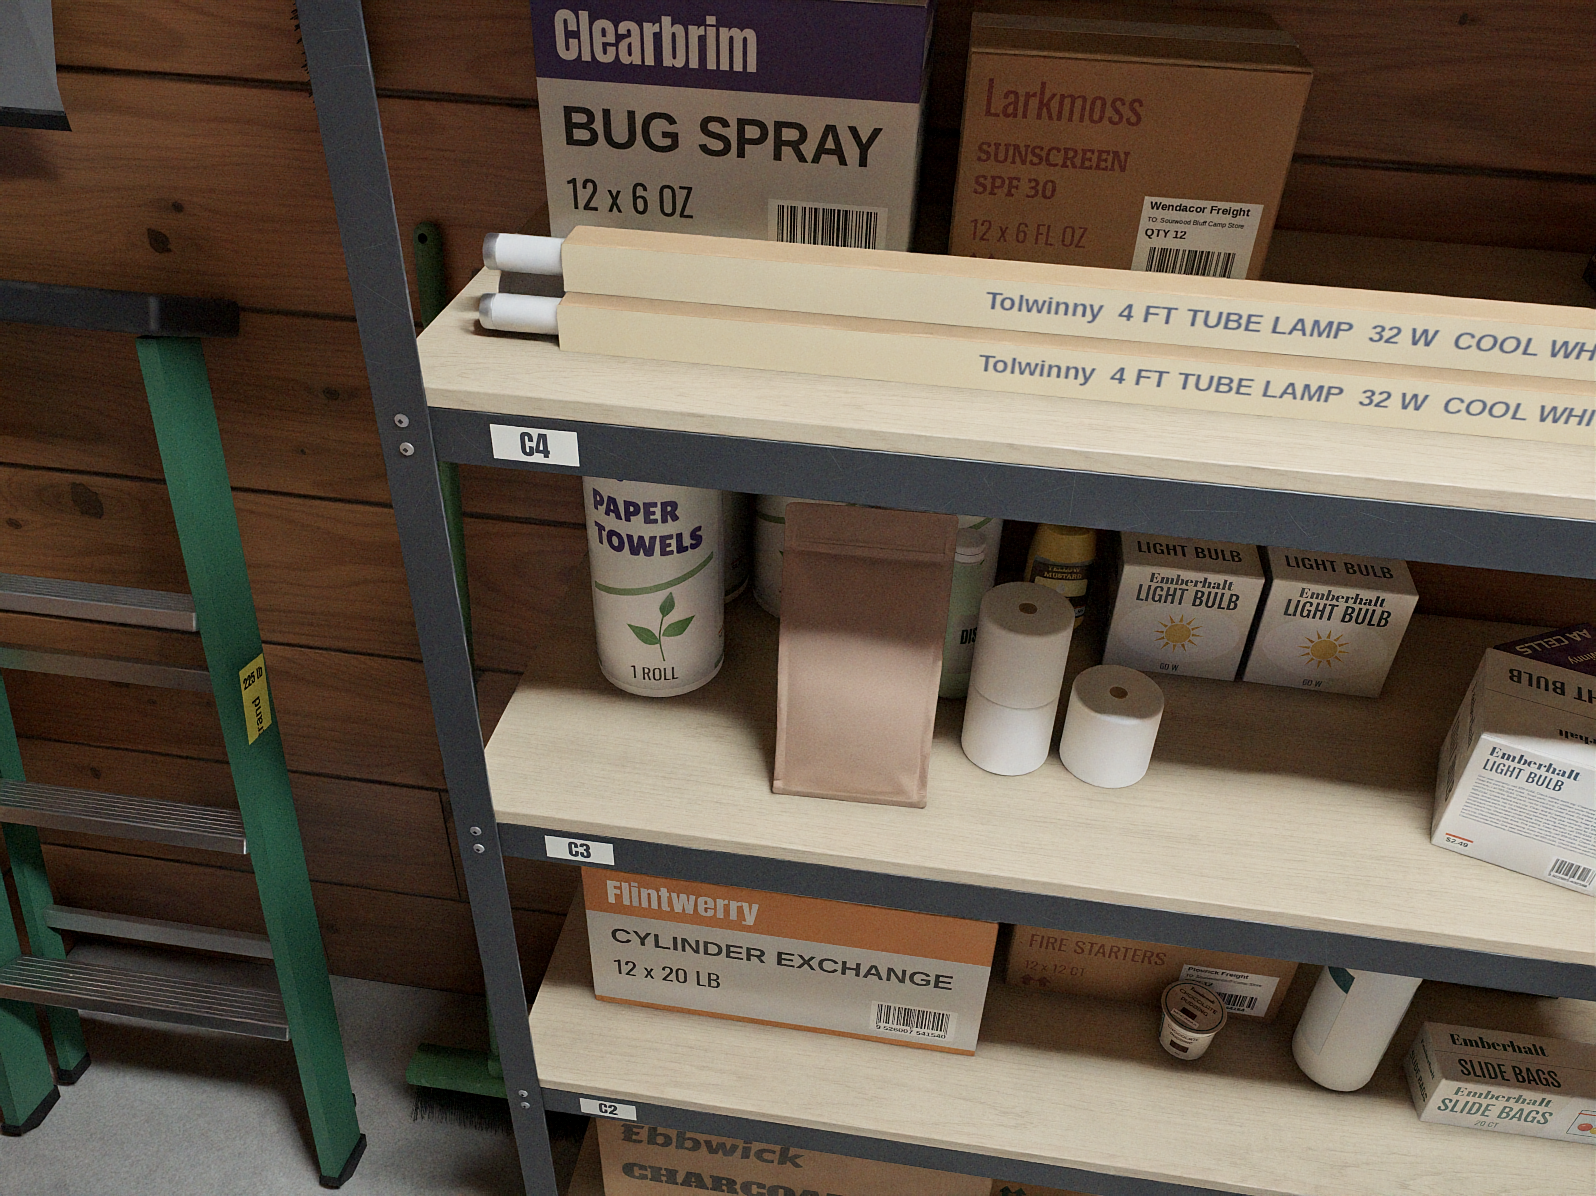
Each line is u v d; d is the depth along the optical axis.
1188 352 0.820
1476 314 0.794
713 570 1.138
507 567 1.492
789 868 1.055
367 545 1.504
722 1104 1.285
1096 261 0.962
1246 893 1.015
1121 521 0.811
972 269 0.830
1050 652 1.035
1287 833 1.070
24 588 1.386
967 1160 1.276
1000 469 0.802
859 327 0.837
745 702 1.186
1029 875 1.023
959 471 0.807
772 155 0.916
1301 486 0.778
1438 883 1.030
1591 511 0.760
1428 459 0.787
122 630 1.649
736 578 1.304
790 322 0.840
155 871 1.951
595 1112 1.324
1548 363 0.799
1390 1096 1.315
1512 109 1.048
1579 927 0.997
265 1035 1.618
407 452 0.854
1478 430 0.811
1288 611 1.178
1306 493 0.781
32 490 1.529
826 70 0.876
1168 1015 1.318
